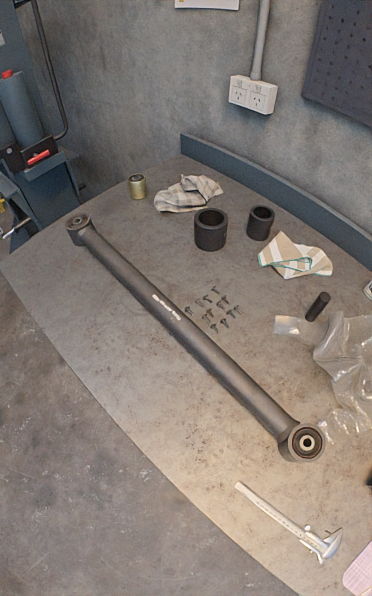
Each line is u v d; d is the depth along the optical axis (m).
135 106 0.774
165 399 0.508
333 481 0.458
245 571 1.114
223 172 0.750
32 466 1.263
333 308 0.589
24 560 1.072
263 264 0.621
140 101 0.739
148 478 1.274
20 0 0.230
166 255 0.629
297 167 0.598
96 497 1.228
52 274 0.608
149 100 0.713
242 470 0.465
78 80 0.802
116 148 1.067
